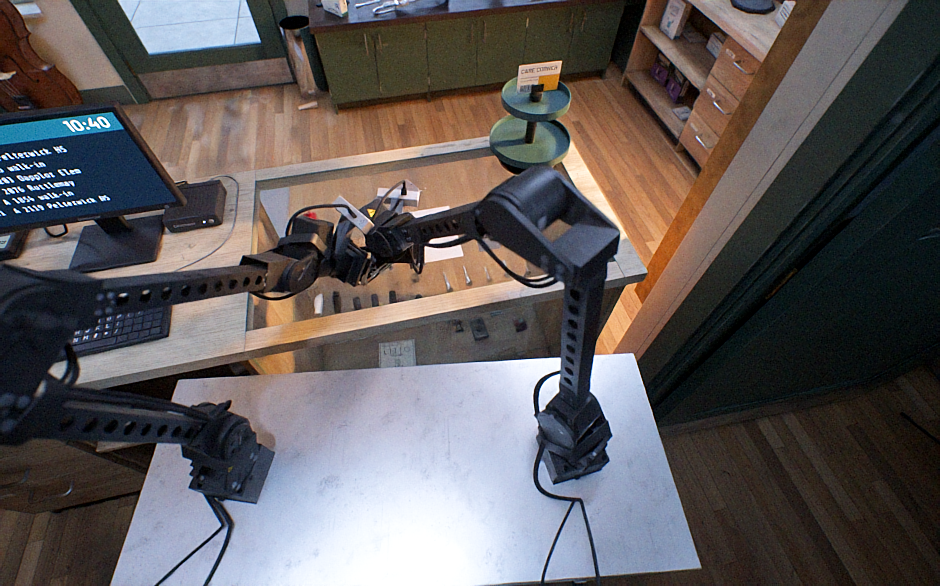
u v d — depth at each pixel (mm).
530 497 788
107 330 955
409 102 3119
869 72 596
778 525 1586
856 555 1533
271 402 890
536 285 586
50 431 430
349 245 906
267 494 792
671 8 2728
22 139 849
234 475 711
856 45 620
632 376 922
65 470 1295
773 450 1738
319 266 814
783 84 740
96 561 1523
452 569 726
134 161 935
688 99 2949
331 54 2692
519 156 1221
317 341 979
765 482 1670
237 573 723
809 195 713
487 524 764
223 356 943
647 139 2874
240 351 945
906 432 1777
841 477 1680
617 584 1485
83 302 427
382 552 740
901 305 1031
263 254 733
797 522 1592
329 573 723
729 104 2283
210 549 742
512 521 766
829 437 1766
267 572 724
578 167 1288
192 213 1119
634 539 750
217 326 980
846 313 1004
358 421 868
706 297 1004
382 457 828
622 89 3211
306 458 827
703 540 1559
